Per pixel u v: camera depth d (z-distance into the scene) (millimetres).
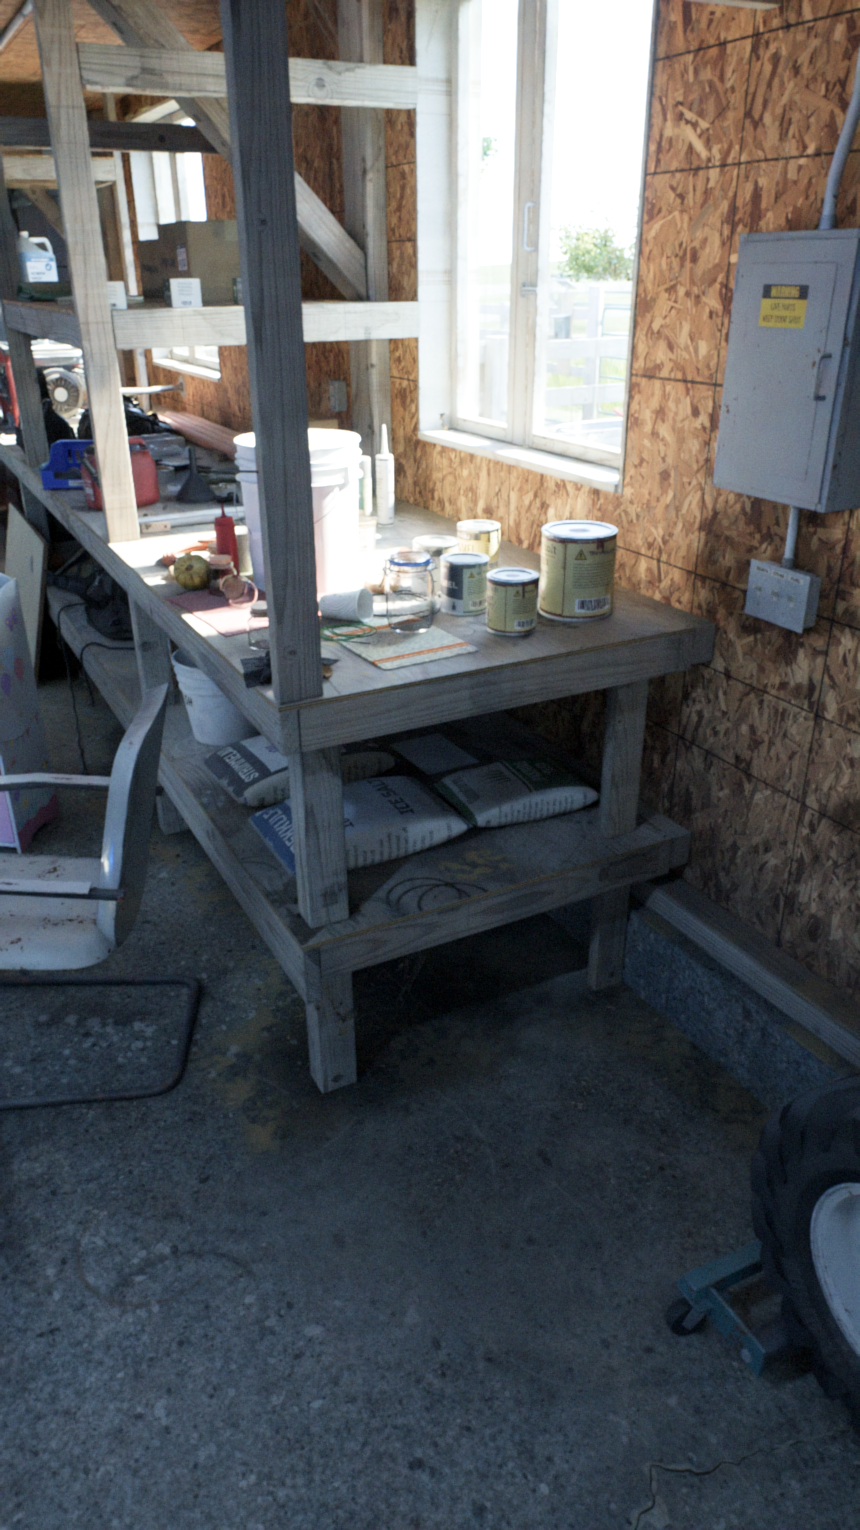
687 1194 2167
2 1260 2040
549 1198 2161
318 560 2564
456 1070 2507
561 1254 2039
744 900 2487
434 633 2304
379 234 3345
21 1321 1921
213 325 3001
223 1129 2344
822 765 2178
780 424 1940
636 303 2387
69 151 2680
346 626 2352
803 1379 1806
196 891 3239
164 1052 2576
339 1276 2000
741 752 2389
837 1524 1598
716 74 2048
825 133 1859
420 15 2944
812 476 1901
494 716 3284
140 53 2668
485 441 3211
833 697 2113
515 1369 1828
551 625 2361
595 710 2874
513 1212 2130
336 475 2498
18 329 3850
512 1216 2121
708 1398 1777
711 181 2115
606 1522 1604
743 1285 1973
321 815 2137
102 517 3437
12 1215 2137
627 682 2311
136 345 2928
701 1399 1776
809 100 1874
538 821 2661
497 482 3078
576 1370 1825
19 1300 1960
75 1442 1722
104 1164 2256
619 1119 2358
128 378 6694
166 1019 2689
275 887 2391
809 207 1921
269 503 1792
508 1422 1744
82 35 4134
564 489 2787
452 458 3285
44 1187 2201
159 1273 2010
